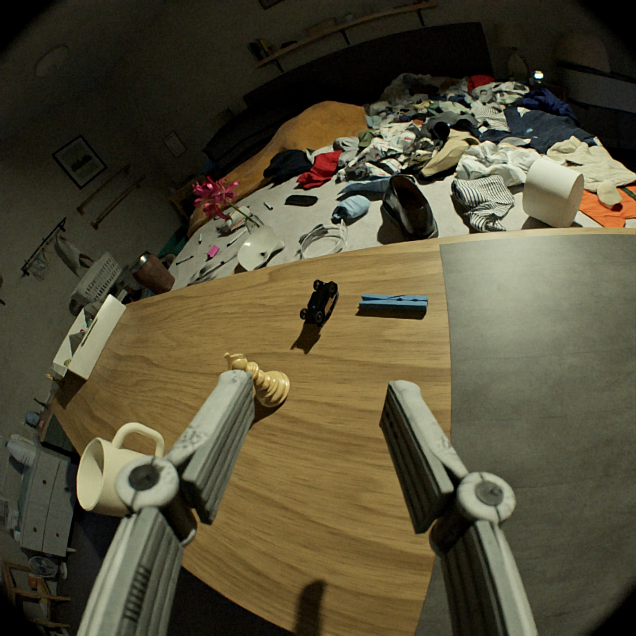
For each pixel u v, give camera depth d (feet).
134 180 7.291
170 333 1.414
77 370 1.636
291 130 3.677
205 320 1.312
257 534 0.585
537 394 0.500
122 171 6.786
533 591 0.231
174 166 8.265
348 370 0.795
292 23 3.831
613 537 0.189
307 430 0.732
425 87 3.753
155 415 1.057
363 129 3.624
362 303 0.888
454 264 0.846
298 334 0.971
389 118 3.704
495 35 2.653
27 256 4.219
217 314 1.292
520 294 0.667
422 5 2.605
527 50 2.726
